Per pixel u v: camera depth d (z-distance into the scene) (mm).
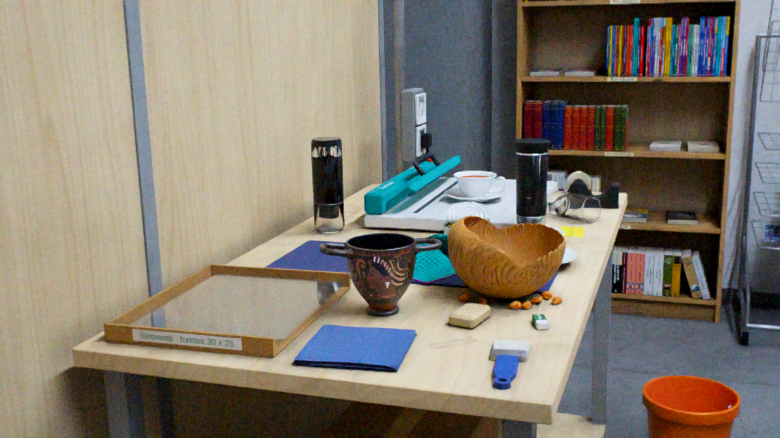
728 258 4062
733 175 3974
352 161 2504
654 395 2591
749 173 3873
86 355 1318
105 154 1435
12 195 1241
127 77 1481
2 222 1225
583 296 1509
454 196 2132
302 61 2145
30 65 1261
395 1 2449
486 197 2129
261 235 1985
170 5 1591
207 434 1800
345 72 2417
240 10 1838
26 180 1266
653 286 3901
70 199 1359
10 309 1249
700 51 3626
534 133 3917
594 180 3883
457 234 1463
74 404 1394
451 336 1336
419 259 1666
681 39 3637
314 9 2197
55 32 1307
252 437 1995
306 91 2177
